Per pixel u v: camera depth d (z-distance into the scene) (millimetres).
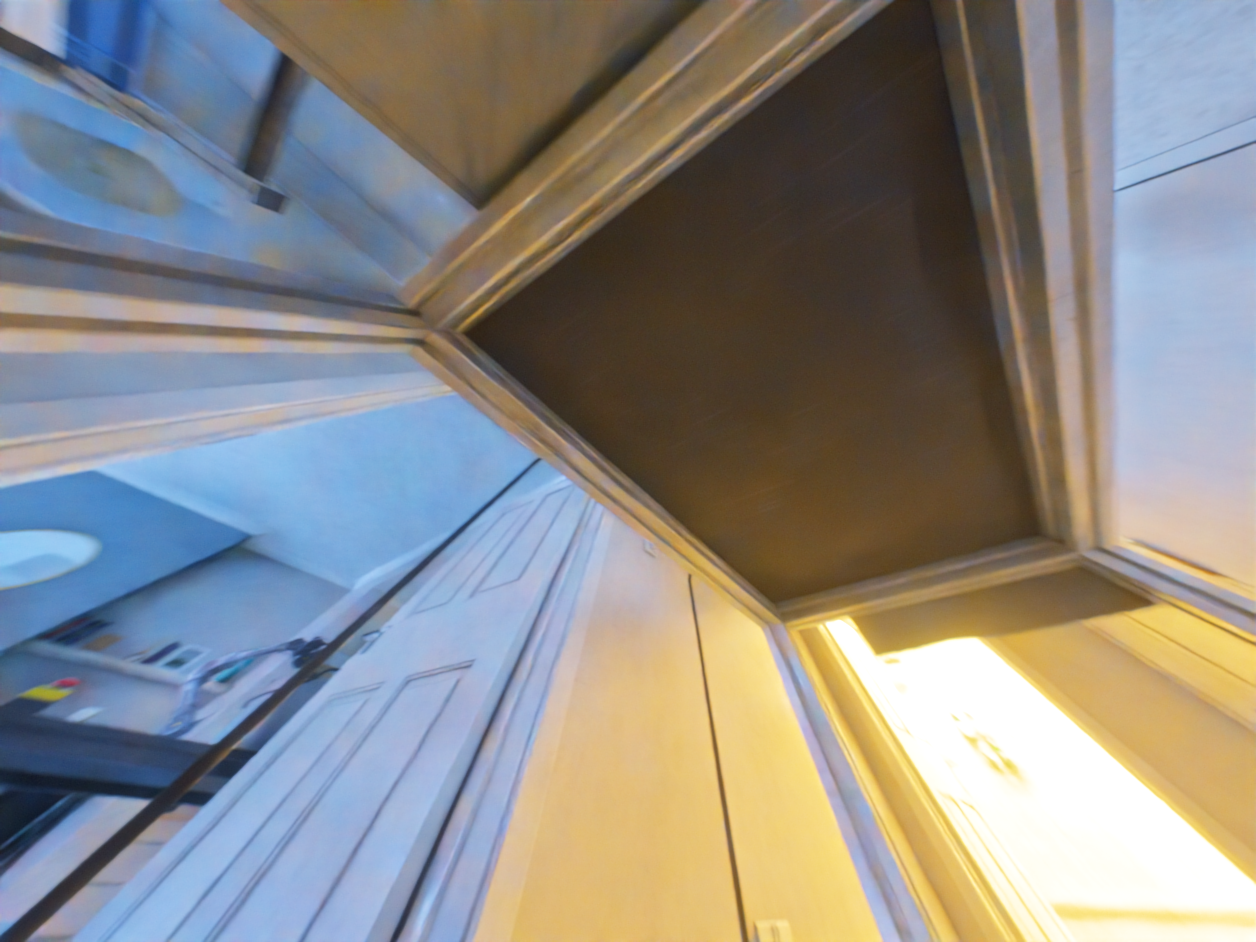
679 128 198
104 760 693
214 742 940
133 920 482
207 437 470
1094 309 253
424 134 167
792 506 449
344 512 2736
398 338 267
